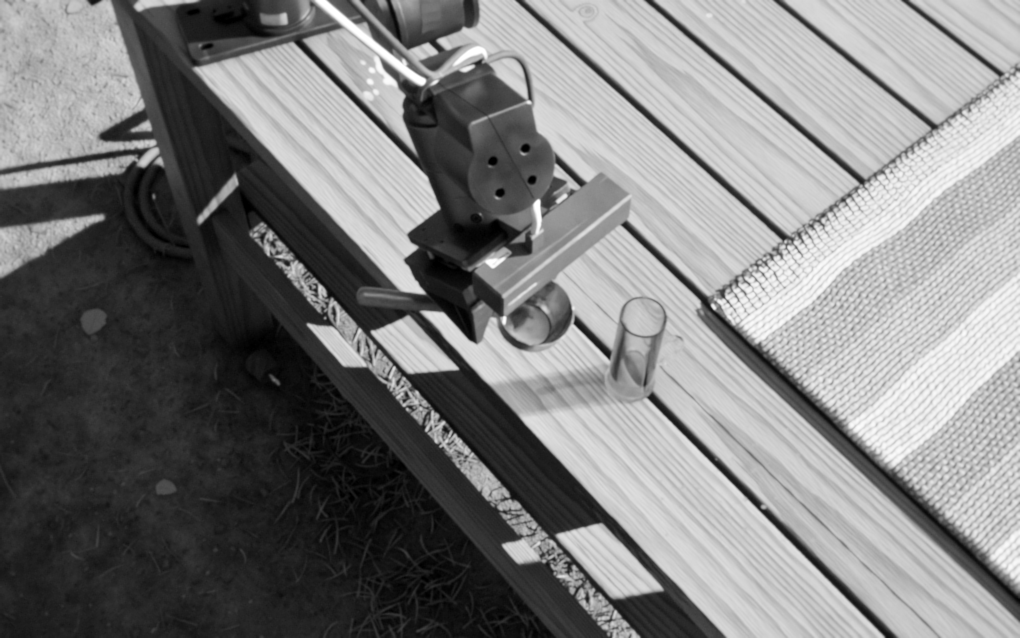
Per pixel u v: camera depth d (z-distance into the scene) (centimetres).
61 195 220.2
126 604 186.2
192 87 157.2
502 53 92.5
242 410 202.1
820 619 103.7
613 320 116.5
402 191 122.7
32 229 216.9
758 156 126.1
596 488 108.6
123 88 231.9
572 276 118.7
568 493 161.4
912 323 116.3
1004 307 117.5
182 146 163.4
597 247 120.3
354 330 209.1
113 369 205.0
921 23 135.2
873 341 115.3
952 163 125.2
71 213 218.5
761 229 121.9
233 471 197.0
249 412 202.0
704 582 104.9
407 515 194.2
